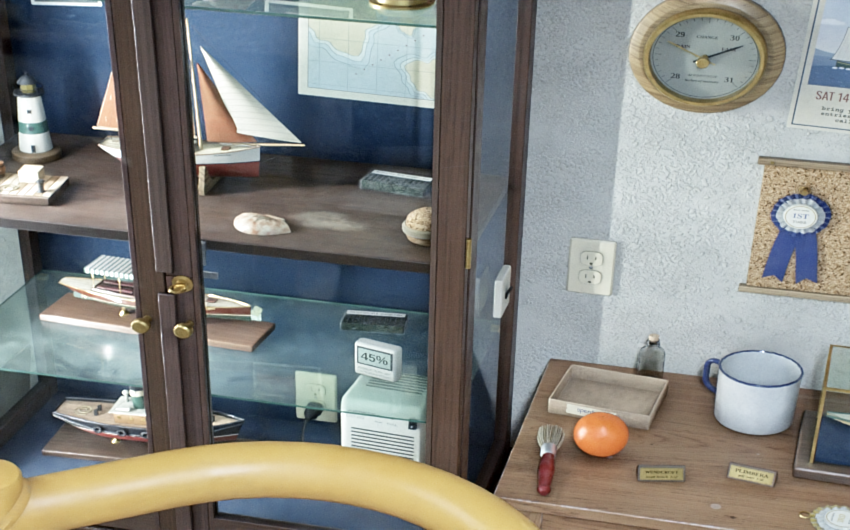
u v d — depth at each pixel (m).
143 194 2.091
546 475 2.198
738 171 2.323
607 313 2.505
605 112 2.322
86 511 1.804
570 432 2.340
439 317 2.087
